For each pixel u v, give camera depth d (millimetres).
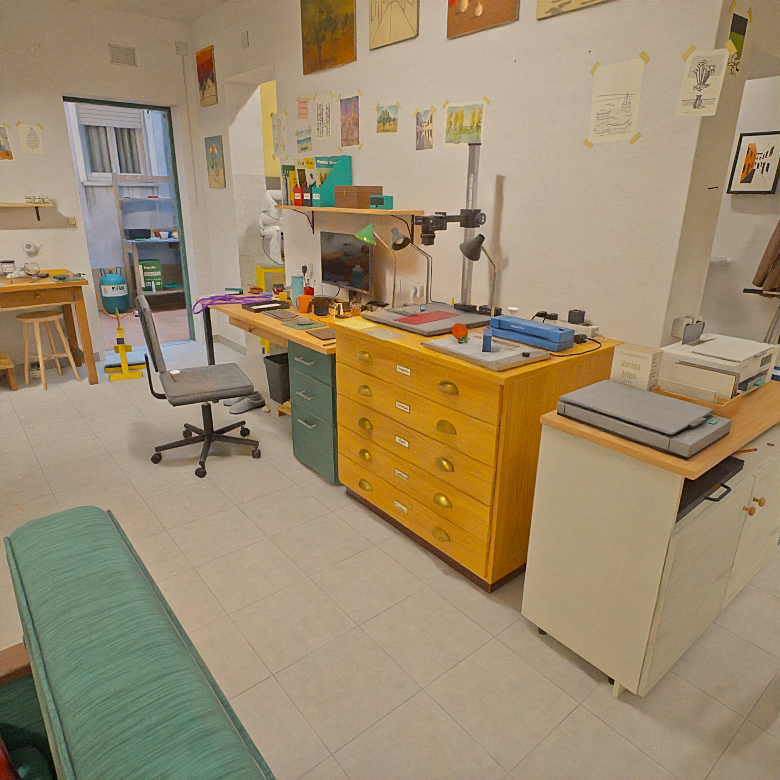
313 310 3303
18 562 842
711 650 1818
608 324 2209
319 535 2403
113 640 681
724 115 1903
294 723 1550
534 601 1819
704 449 1426
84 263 4554
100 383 4262
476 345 1987
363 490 2528
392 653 1790
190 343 5417
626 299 2130
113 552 853
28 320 3950
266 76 4155
